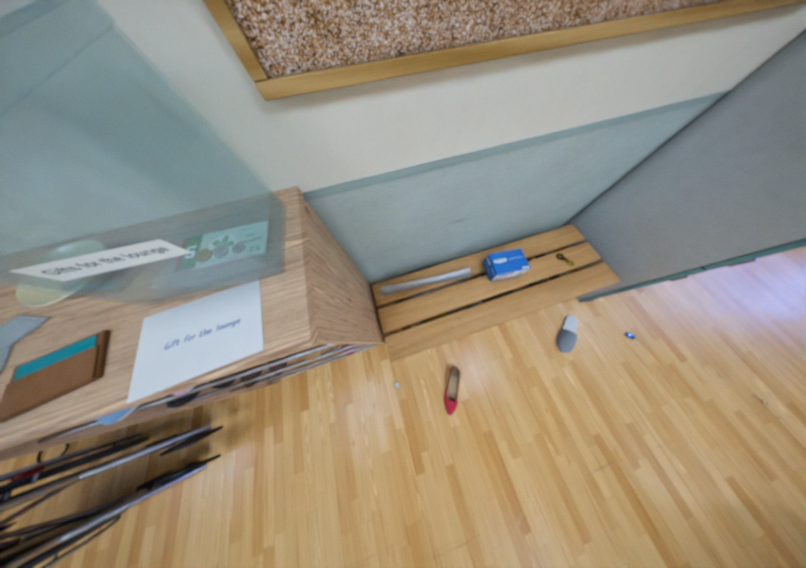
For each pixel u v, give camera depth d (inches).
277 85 8.60
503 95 12.74
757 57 16.68
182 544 31.55
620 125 18.86
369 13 7.73
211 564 30.57
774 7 12.58
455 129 13.82
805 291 47.14
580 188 28.30
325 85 9.10
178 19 6.80
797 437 35.59
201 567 30.46
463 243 32.93
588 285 30.75
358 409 38.87
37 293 9.98
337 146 12.31
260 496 33.77
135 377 8.65
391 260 29.94
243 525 32.32
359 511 32.73
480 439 36.45
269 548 31.16
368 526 31.96
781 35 15.43
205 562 30.68
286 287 10.39
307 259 11.64
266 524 32.31
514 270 28.67
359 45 8.42
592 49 11.94
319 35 7.83
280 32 7.46
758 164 19.04
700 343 42.69
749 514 31.62
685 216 24.55
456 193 20.27
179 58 7.52
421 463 35.17
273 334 9.36
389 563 30.23
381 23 8.06
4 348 9.27
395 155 14.16
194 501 33.68
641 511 32.02
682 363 41.11
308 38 7.81
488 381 40.46
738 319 44.68
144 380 8.59
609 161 24.15
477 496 33.19
